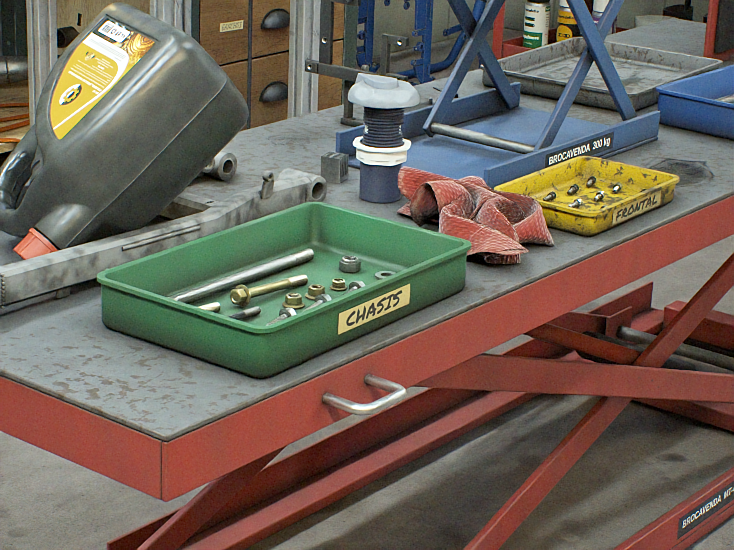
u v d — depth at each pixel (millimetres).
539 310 1827
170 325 1563
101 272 1615
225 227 1856
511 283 1780
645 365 2310
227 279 1709
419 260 1781
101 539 2385
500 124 2366
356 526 2449
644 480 2623
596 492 2579
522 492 2132
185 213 1886
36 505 2472
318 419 1563
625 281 1964
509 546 2411
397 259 1798
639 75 2696
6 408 1527
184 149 1746
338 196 2043
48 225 1711
